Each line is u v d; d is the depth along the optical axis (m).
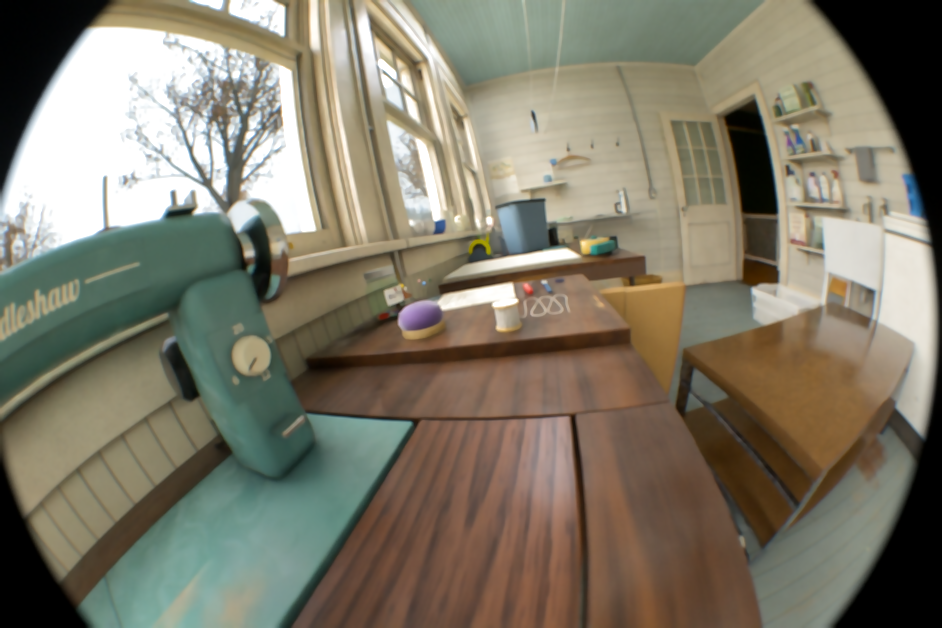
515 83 2.335
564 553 0.093
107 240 0.061
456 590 0.086
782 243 1.352
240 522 0.120
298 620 0.067
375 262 0.693
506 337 0.313
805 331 0.487
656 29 1.137
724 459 0.535
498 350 0.310
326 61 0.492
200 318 0.123
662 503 0.097
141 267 0.085
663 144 2.134
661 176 2.283
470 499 0.138
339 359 0.383
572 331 0.286
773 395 0.377
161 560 0.067
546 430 0.179
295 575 0.090
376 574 0.097
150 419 0.183
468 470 0.160
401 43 1.085
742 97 1.126
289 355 0.429
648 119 2.078
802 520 0.252
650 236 2.562
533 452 0.162
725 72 1.150
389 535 0.120
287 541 0.111
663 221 2.455
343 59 0.531
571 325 0.303
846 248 0.443
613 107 2.153
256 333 0.163
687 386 0.705
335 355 0.387
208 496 0.140
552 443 0.165
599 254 0.858
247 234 0.171
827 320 0.452
